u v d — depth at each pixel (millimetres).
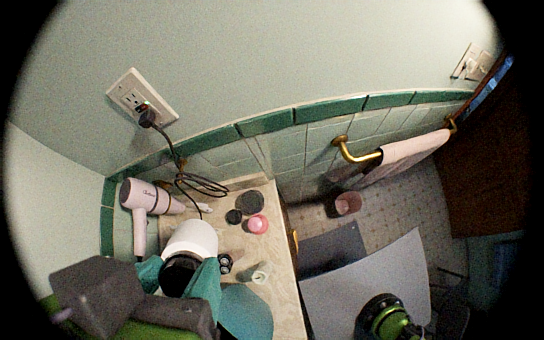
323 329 330
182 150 288
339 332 311
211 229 228
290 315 377
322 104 246
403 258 367
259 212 541
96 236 224
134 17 68
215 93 200
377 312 282
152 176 366
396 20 102
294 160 454
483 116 408
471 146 599
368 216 1166
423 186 1114
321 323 343
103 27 55
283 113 254
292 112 263
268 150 371
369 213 1173
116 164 278
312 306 379
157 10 75
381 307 287
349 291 375
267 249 487
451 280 602
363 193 1250
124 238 315
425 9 66
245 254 491
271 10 108
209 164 376
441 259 768
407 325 153
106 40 70
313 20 121
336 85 222
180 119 227
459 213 748
